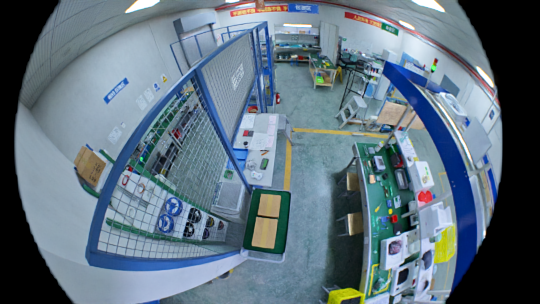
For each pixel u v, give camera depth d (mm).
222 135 845
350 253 1444
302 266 1494
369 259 863
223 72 881
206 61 586
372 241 987
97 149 1356
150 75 2431
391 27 1682
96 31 520
